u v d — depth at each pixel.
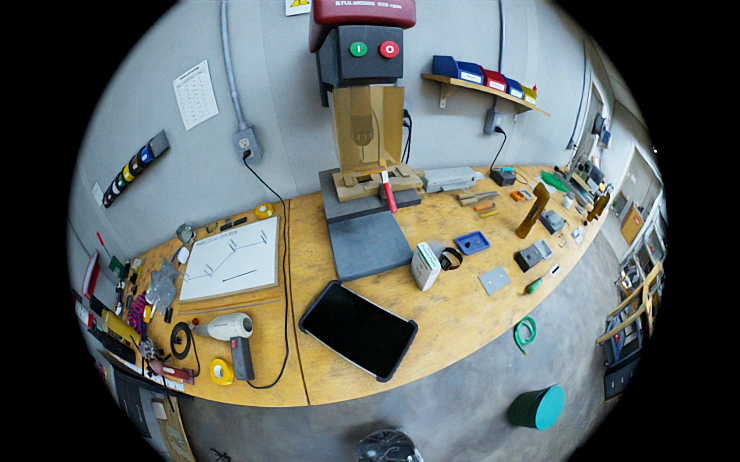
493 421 0.624
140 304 0.308
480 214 0.589
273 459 0.486
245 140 0.440
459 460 0.465
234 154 0.492
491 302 0.395
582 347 0.697
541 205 0.406
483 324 0.362
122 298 0.322
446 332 0.363
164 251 0.537
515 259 0.466
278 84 0.387
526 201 0.655
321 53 0.243
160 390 0.360
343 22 0.116
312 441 0.655
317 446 0.631
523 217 0.588
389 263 0.458
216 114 0.369
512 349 0.959
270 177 0.605
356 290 0.444
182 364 0.263
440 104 0.552
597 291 0.990
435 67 0.423
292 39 0.291
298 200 0.681
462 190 0.693
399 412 0.808
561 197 0.697
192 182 0.483
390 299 0.426
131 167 0.229
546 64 0.347
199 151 0.423
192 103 0.295
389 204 0.322
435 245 0.520
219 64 0.255
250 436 0.587
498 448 0.433
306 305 0.420
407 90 0.500
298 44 0.309
